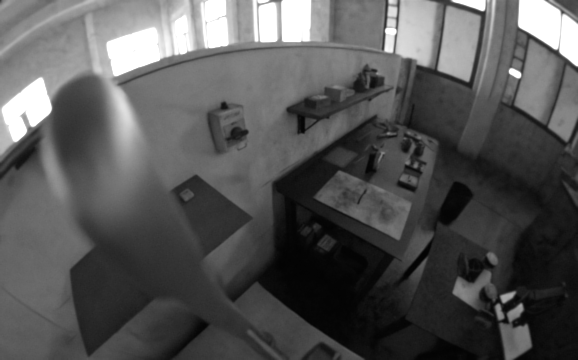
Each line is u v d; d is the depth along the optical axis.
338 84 1.191
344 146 1.482
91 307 0.286
